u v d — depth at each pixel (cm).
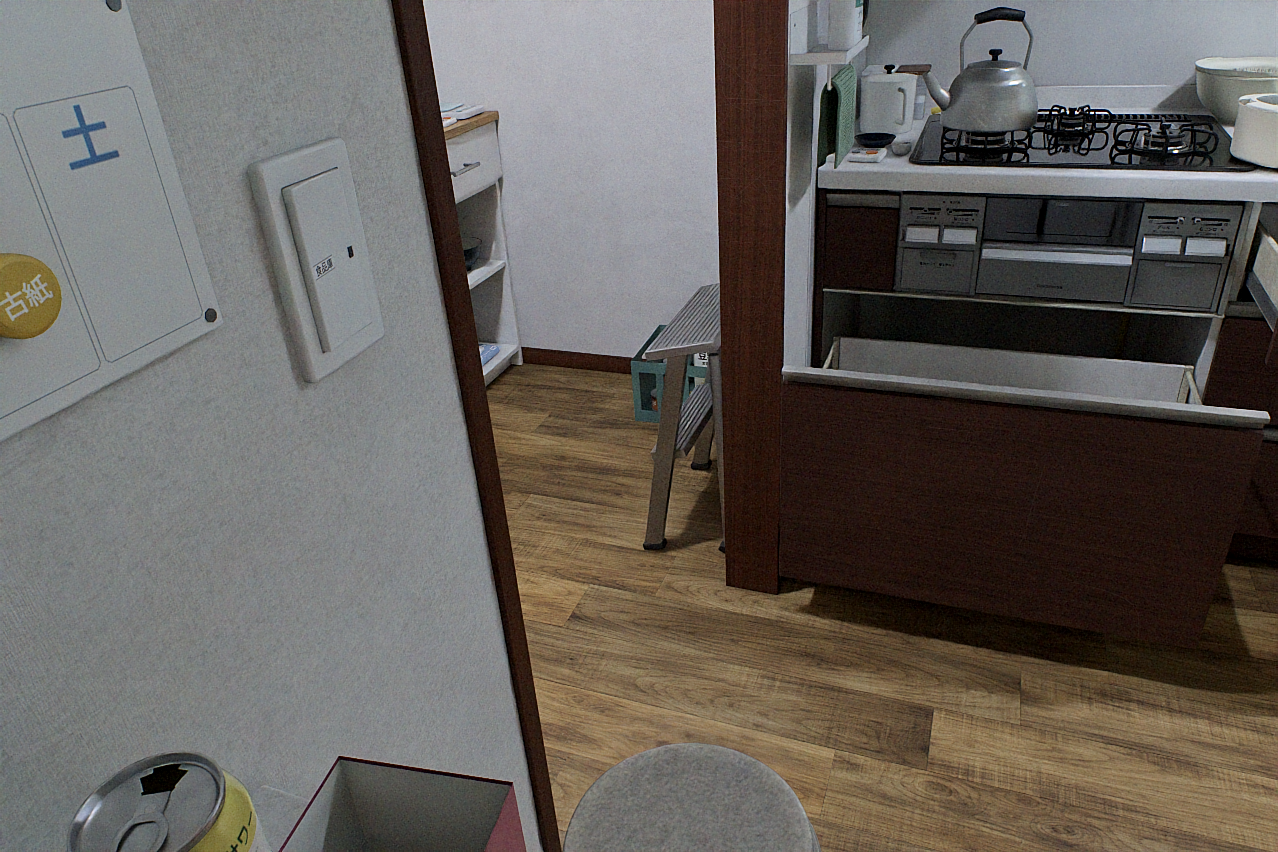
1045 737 158.6
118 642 40.1
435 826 33.9
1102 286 175.2
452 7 262.5
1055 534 159.6
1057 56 214.2
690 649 184.1
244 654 47.6
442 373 62.3
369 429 55.4
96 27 35.0
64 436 36.5
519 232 290.6
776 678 175.4
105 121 35.8
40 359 34.5
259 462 47.0
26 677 36.2
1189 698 164.0
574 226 282.4
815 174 183.4
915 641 181.8
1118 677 169.7
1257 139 159.0
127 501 39.7
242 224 44.0
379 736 60.3
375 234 53.7
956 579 171.4
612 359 300.3
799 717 166.4
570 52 256.3
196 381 42.5
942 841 142.2
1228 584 190.3
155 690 42.4
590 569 209.5
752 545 193.0
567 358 306.6
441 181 58.4
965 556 168.3
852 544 176.1
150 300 38.8
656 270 279.5
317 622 52.9
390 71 53.2
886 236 185.6
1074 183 167.1
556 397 289.0
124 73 36.3
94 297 36.3
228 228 43.2
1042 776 151.5
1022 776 151.8
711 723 166.6
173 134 39.7
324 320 48.6
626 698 173.4
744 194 156.9
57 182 34.3
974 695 168.2
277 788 51.3
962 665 175.1
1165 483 148.1
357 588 56.2
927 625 185.6
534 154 275.5
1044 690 168.1
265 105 44.4
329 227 48.5
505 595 74.0
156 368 40.3
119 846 32.4
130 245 37.6
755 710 168.6
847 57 146.7
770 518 187.9
